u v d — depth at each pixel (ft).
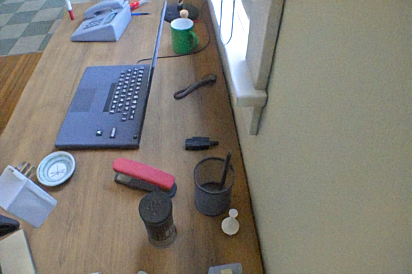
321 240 0.932
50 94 2.754
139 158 2.234
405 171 0.532
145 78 2.780
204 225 1.876
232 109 2.624
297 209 1.153
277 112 1.359
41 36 8.357
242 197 2.008
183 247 1.779
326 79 0.852
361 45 0.653
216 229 1.856
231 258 1.729
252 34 1.477
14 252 1.683
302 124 1.068
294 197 1.185
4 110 6.181
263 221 1.710
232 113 2.637
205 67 2.990
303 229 1.092
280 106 1.310
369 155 0.655
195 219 1.904
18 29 8.761
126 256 1.738
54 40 3.453
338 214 0.816
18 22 9.105
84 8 4.042
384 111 0.589
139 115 2.451
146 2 4.015
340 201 0.803
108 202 1.985
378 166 0.621
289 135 1.216
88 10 3.541
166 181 1.929
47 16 9.279
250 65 1.576
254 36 1.440
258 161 1.779
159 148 2.297
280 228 1.384
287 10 1.117
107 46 3.300
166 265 1.704
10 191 1.079
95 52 3.224
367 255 0.666
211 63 3.037
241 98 1.478
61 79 2.909
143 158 2.234
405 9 0.500
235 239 1.810
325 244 0.901
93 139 2.281
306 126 1.032
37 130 2.438
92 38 3.346
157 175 1.938
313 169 0.988
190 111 2.565
